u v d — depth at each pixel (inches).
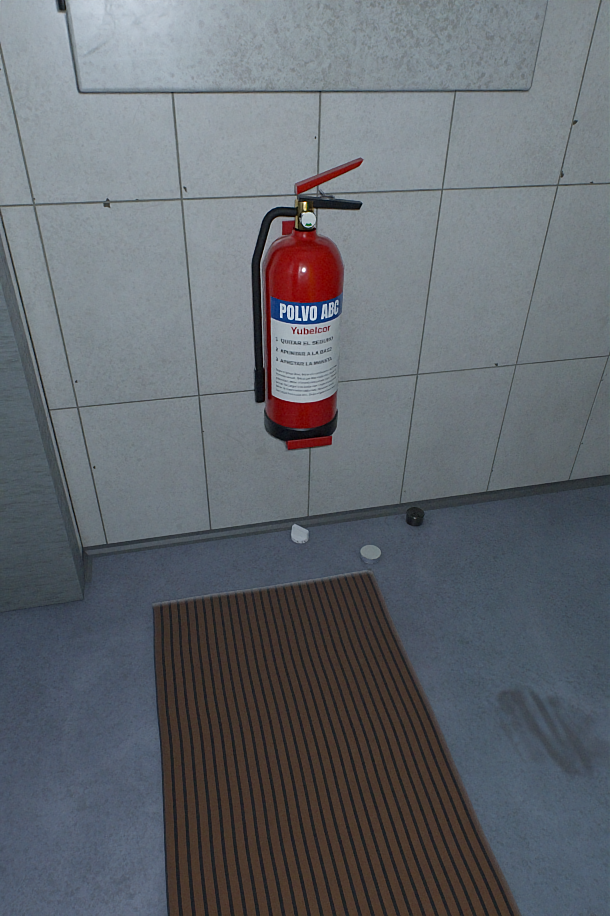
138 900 38.00
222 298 49.85
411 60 36.58
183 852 39.87
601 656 52.78
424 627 54.78
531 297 56.24
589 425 66.59
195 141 43.19
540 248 53.66
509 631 54.64
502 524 65.63
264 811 41.96
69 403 51.93
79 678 50.03
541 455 67.48
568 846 40.94
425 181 48.27
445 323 55.69
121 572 59.12
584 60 45.93
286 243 43.85
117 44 33.04
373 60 36.14
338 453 61.15
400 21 35.35
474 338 57.25
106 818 41.69
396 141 46.15
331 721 47.22
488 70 37.81
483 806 42.84
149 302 48.72
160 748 45.26
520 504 68.27
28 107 39.98
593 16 44.41
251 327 51.78
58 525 51.24
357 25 34.99
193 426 55.80
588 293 57.30
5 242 43.54
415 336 55.76
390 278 52.11
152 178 43.88
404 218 49.52
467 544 63.14
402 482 65.22
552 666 51.89
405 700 48.75
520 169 49.43
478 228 51.40
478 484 67.83
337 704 48.35
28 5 37.20
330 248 44.07
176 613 55.01
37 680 49.80
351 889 38.43
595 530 65.21
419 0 34.99
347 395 57.61
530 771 44.84
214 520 62.35
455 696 49.48
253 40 34.29
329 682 49.87
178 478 58.57
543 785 44.06
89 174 42.86
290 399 48.99
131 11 32.40
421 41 36.14
